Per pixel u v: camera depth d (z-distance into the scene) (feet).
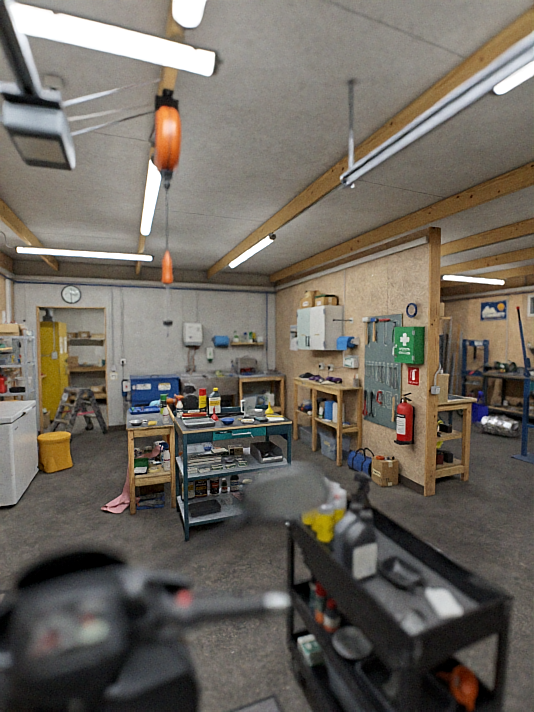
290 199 10.127
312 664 4.827
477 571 7.636
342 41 4.588
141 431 10.267
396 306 12.504
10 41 3.266
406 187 9.247
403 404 11.611
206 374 21.072
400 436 11.622
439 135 6.790
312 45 4.661
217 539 9.014
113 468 13.920
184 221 12.033
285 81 5.360
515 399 22.547
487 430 18.657
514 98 5.634
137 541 8.887
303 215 11.474
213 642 5.873
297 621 6.335
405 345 11.523
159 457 11.788
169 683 2.163
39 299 17.938
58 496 11.373
